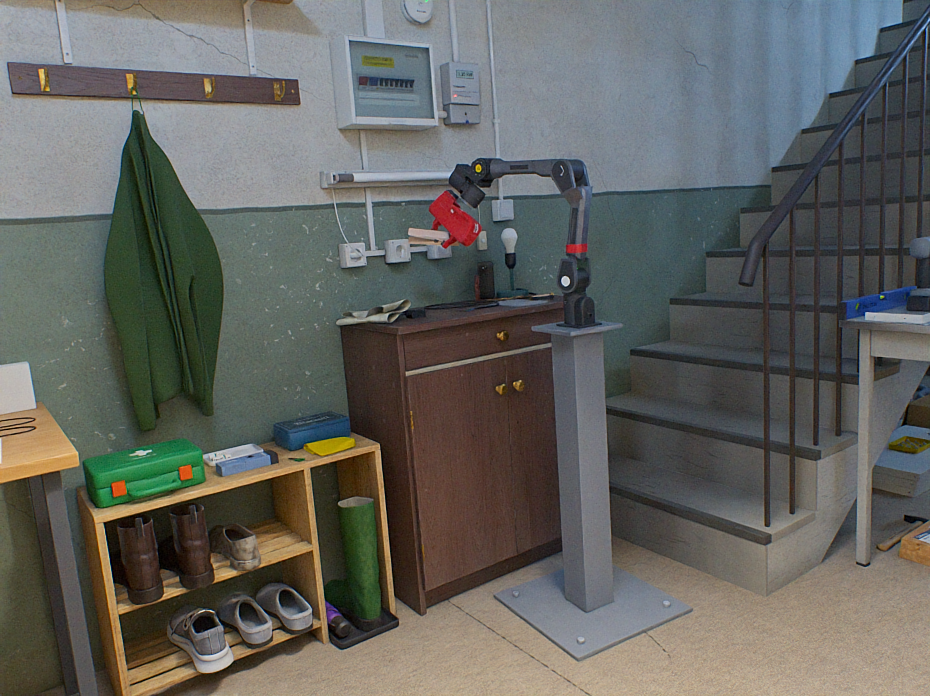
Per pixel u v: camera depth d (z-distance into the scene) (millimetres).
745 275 1925
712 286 3277
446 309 2280
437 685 1778
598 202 2862
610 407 2836
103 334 1876
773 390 2529
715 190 3281
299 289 2174
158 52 1891
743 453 2363
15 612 1817
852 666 1736
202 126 1971
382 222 2316
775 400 2529
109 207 1857
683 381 2841
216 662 1773
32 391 1707
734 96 3299
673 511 2297
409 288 2396
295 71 2107
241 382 2098
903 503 2635
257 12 2028
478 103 2419
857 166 3188
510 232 2466
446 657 1892
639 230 3014
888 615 1937
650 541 2402
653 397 2947
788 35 3498
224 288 2045
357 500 2083
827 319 2601
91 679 1392
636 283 3033
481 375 2124
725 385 2686
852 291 2772
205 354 2022
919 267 2142
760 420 2524
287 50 2087
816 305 2149
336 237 2228
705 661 1796
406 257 2326
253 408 2125
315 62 2139
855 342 2532
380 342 2051
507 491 2223
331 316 2243
